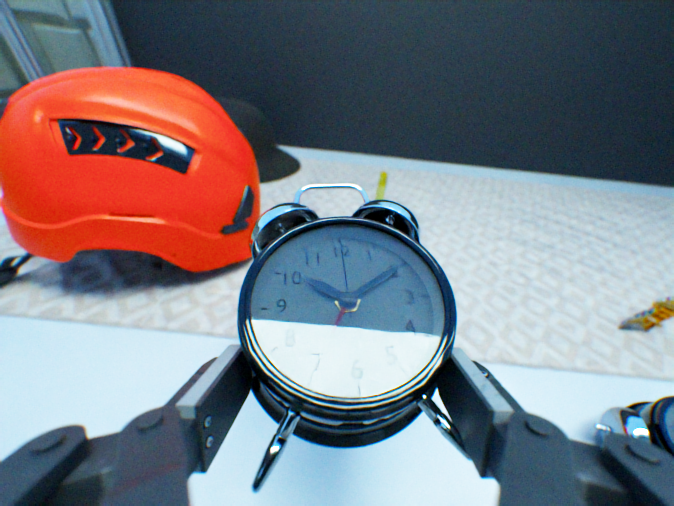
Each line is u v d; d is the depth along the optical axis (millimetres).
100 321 281
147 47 640
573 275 413
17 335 263
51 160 223
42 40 761
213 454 79
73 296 303
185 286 329
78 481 56
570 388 269
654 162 740
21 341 258
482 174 730
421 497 194
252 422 222
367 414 81
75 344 261
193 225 287
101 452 61
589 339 318
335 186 170
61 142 224
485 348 296
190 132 268
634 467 54
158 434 61
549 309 351
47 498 54
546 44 594
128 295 311
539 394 262
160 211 263
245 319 93
